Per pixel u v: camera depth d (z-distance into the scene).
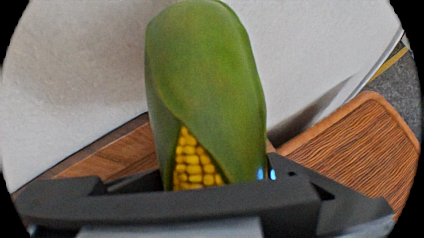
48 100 0.128
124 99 0.168
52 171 0.182
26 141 0.143
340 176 0.398
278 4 0.165
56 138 0.160
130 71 0.147
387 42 0.446
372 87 1.006
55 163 0.186
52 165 0.185
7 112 0.113
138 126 0.188
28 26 0.085
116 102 0.166
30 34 0.089
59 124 0.150
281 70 0.271
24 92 0.112
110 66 0.135
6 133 0.124
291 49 0.239
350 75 0.498
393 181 0.364
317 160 0.423
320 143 0.437
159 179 0.094
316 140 0.442
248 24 0.169
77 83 0.131
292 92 0.367
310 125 0.812
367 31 0.315
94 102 0.153
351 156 0.409
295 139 0.448
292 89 0.354
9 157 0.143
